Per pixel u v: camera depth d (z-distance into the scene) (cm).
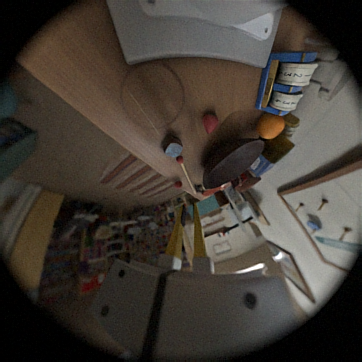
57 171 65.5
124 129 8.9
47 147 43.7
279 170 28.8
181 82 6.8
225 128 13.6
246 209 69.1
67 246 108.0
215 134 14.1
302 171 17.9
